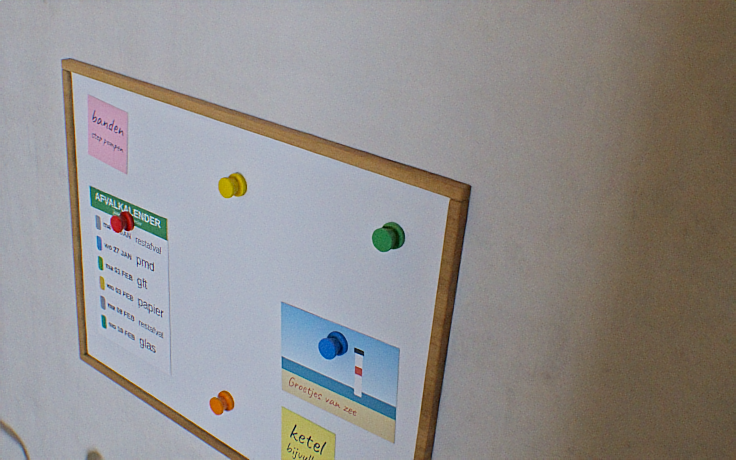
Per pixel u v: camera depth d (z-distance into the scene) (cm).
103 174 95.2
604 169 56.7
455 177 64.8
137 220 93.0
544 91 58.0
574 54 55.9
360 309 74.3
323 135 72.6
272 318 82.5
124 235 95.6
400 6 63.8
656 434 59.5
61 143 100.7
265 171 77.5
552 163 59.1
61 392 118.6
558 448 65.4
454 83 62.5
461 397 70.4
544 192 60.1
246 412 89.6
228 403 90.3
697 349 55.8
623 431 61.2
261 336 84.4
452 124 63.6
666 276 55.9
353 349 76.1
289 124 74.9
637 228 56.3
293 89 73.4
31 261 113.9
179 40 81.6
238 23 75.7
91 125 93.9
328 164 72.0
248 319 85.1
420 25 63.1
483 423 69.6
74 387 115.6
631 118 54.5
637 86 53.7
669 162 53.7
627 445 61.3
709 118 51.3
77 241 102.0
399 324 71.7
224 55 78.0
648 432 59.9
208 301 88.7
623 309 58.6
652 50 52.5
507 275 64.1
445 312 67.4
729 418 55.7
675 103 52.4
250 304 84.2
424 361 71.0
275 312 82.0
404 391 73.5
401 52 64.9
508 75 59.5
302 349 80.6
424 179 65.0
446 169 65.1
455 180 64.7
